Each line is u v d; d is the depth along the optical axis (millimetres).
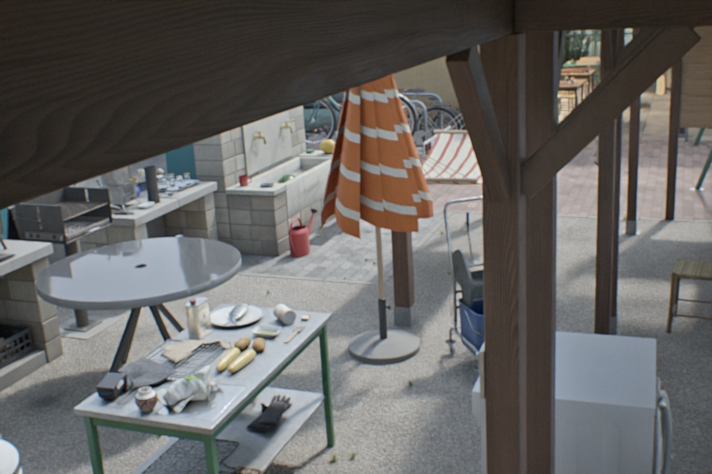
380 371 5265
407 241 5777
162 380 3601
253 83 754
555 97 2447
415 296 6513
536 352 2646
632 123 7516
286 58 814
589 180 9940
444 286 6696
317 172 8412
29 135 496
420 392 4963
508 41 1873
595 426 2968
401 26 1140
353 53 979
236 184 7808
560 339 3477
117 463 4364
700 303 6069
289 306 6444
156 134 617
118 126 575
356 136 5013
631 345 3383
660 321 5793
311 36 866
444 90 12999
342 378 5197
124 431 4688
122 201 6683
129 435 4642
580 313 6008
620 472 2986
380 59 1067
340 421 4677
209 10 679
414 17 1192
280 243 7695
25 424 4823
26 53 491
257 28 756
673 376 4991
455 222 8487
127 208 6734
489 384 2118
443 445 4376
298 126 9073
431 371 5227
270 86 785
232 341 3965
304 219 8168
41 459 4439
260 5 760
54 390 5234
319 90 892
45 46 506
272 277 7124
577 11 1821
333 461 4249
